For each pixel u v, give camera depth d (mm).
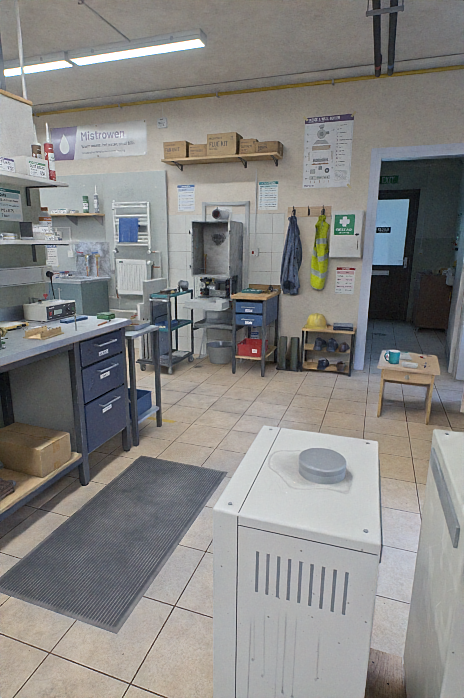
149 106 4595
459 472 809
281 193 4349
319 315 4313
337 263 4324
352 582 735
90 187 5012
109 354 2399
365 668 767
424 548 989
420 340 5894
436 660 783
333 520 760
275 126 4222
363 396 3704
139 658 1354
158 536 1913
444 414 3323
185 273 4894
